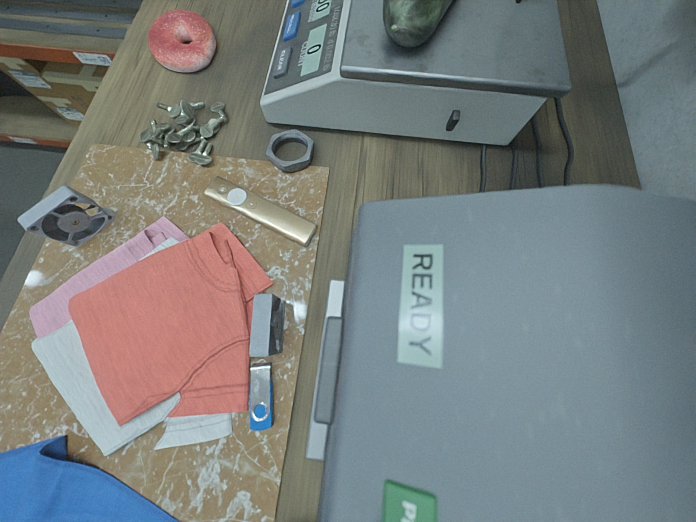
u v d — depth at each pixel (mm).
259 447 229
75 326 230
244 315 250
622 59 357
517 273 120
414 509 105
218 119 323
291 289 269
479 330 118
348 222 295
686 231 118
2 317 263
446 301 127
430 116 288
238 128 332
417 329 127
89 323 227
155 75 357
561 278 113
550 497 94
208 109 340
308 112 302
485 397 110
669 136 291
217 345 239
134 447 229
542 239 120
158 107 341
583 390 100
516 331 113
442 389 116
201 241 260
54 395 240
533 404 104
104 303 233
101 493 218
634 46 342
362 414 124
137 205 297
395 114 291
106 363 220
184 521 214
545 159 320
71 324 238
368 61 244
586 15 394
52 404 238
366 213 159
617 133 332
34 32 800
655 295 105
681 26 291
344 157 320
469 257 129
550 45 251
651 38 322
